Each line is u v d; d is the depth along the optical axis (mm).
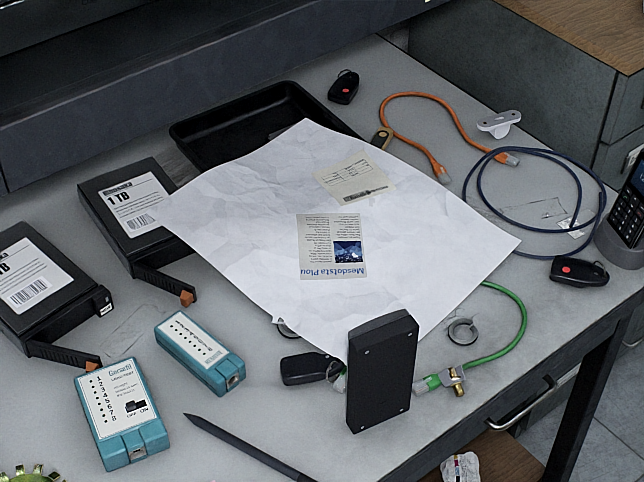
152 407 854
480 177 1131
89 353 935
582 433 1324
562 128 1253
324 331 946
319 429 869
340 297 984
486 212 1090
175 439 861
